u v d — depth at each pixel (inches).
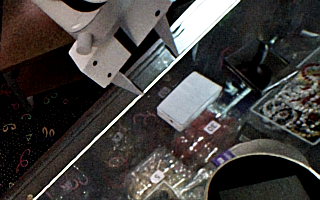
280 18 57.00
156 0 12.31
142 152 59.63
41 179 25.02
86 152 65.50
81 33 11.70
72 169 65.63
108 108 24.42
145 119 61.84
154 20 13.06
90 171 63.42
